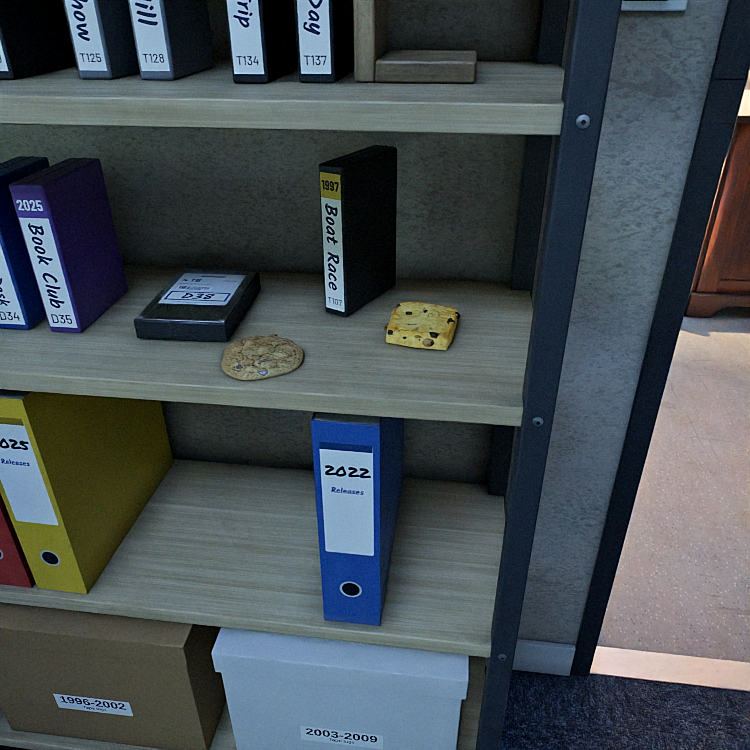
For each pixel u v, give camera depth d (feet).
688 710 3.870
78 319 2.356
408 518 3.133
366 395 2.019
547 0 2.166
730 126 2.388
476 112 1.552
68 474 2.553
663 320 2.803
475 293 2.673
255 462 3.558
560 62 2.254
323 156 2.666
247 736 3.180
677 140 2.459
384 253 2.581
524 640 3.985
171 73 1.905
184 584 2.797
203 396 2.093
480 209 2.691
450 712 2.879
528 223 2.553
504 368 2.155
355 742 3.087
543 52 2.245
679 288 2.722
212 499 3.256
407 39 2.407
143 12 1.828
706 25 2.261
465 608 2.682
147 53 1.883
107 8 1.884
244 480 3.379
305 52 1.804
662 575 4.749
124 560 2.915
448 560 2.904
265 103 1.606
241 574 2.842
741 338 7.877
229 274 2.640
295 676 2.853
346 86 1.792
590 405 3.096
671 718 3.829
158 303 2.405
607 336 2.904
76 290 2.330
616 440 3.177
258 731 3.146
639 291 2.779
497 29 2.352
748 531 5.123
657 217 2.613
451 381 2.087
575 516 3.453
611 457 3.231
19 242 2.319
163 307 2.375
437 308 2.414
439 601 2.713
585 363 2.987
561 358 1.841
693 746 3.689
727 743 3.702
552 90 1.705
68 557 2.645
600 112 1.505
